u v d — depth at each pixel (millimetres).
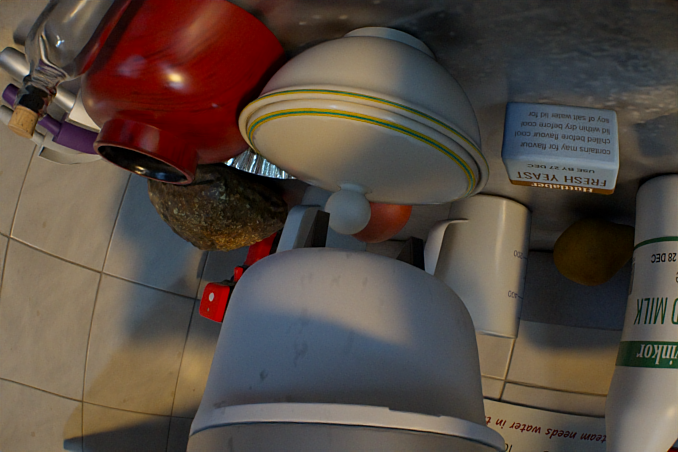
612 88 175
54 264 587
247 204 482
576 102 201
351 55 156
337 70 153
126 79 171
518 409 480
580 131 197
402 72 153
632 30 128
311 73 156
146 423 710
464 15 166
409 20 179
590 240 326
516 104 218
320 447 65
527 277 518
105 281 664
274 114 162
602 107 195
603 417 407
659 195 229
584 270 332
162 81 174
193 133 201
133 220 705
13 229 518
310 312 99
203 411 83
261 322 99
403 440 67
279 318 99
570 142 199
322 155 173
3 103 387
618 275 440
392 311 103
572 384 453
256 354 92
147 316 728
